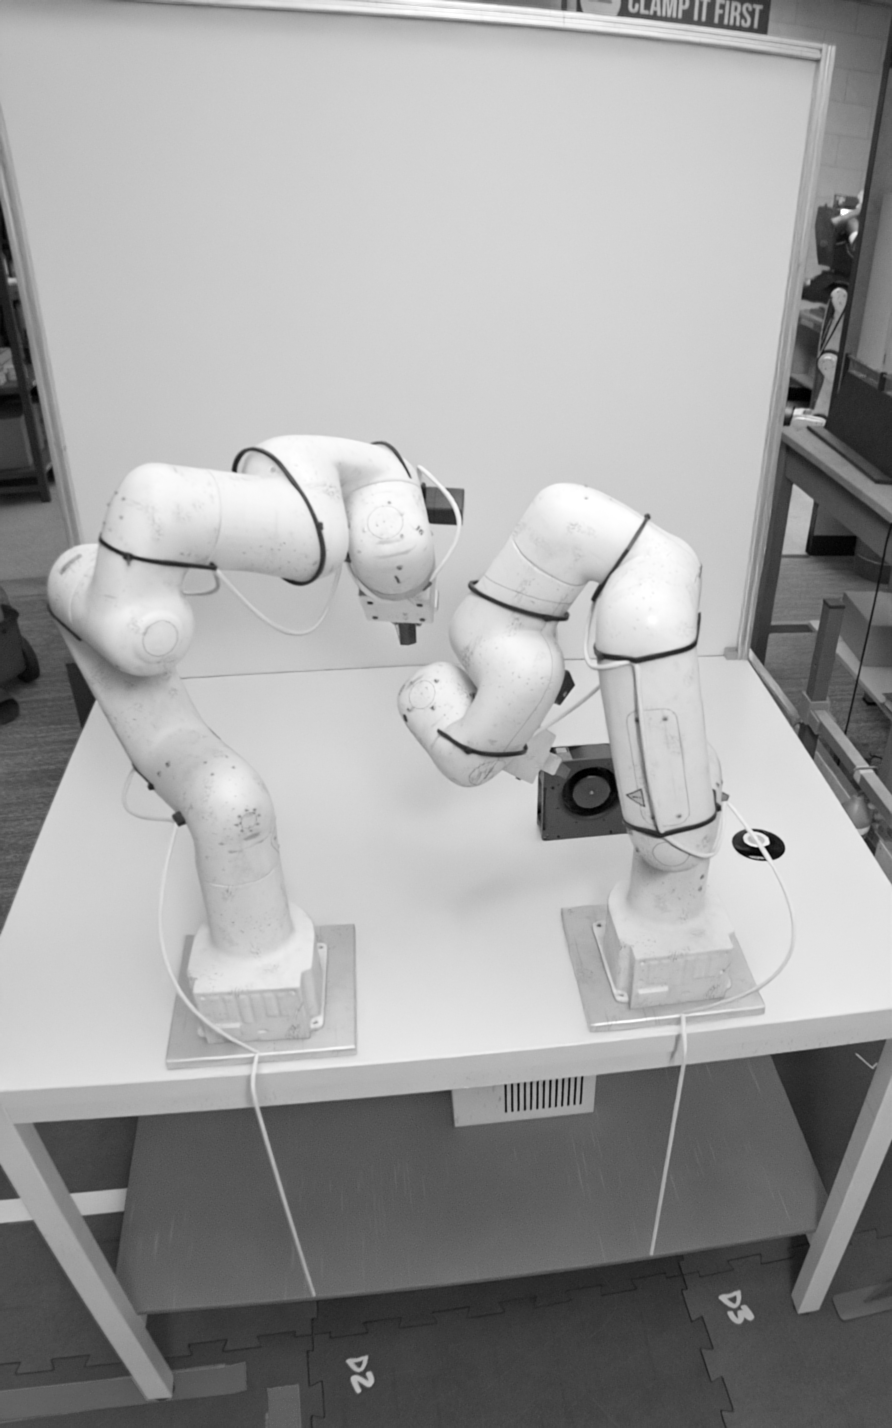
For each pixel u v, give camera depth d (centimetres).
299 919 103.2
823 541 439.3
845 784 238.0
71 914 113.1
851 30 554.1
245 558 76.6
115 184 113.8
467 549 156.8
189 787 87.2
